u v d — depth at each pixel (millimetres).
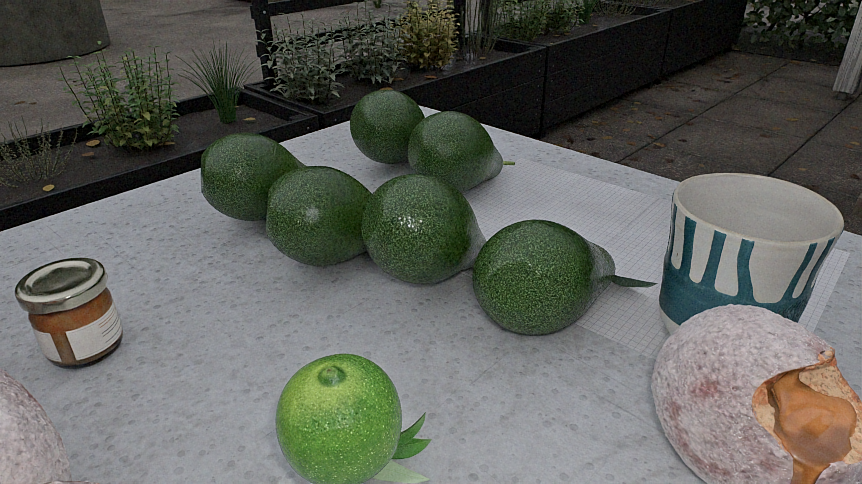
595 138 2706
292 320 393
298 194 389
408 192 356
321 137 684
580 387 337
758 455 239
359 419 239
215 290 423
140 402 331
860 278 428
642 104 3129
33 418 235
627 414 320
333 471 241
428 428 313
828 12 3781
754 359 238
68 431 314
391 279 433
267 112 1901
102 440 308
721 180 347
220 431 313
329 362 257
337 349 368
